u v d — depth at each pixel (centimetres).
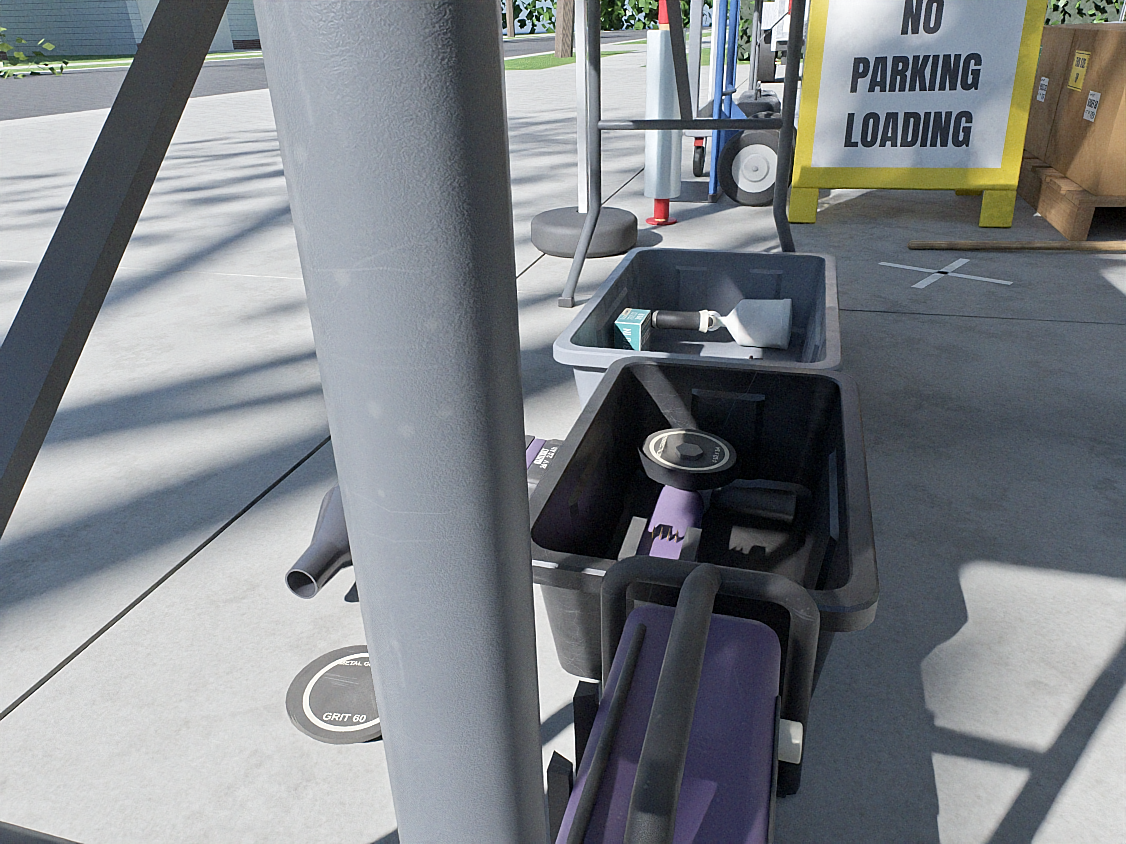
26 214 293.4
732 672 52.2
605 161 366.6
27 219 285.2
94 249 26.5
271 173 365.2
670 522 88.8
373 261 8.3
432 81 7.7
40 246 247.4
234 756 70.3
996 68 221.9
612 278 145.2
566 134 461.6
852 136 234.5
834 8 230.5
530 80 927.1
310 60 7.6
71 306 25.8
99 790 67.8
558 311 176.4
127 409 136.9
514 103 658.5
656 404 107.9
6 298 198.3
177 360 156.9
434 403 9.0
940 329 158.3
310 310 9.4
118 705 76.2
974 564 91.0
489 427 9.5
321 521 103.4
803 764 67.5
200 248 239.6
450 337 8.8
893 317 165.5
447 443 9.3
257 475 114.8
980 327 158.5
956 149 227.7
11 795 67.7
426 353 8.7
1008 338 152.7
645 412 108.5
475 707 11.1
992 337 153.5
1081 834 61.4
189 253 234.4
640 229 243.9
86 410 137.0
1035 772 66.3
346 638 83.3
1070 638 80.1
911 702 73.2
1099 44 220.7
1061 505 101.2
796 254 155.5
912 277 189.8
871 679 75.8
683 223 249.1
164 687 78.0
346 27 7.3
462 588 10.2
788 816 63.2
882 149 232.9
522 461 10.3
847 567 66.8
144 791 67.5
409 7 7.3
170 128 28.7
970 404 127.8
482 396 9.3
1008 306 169.0
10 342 25.7
